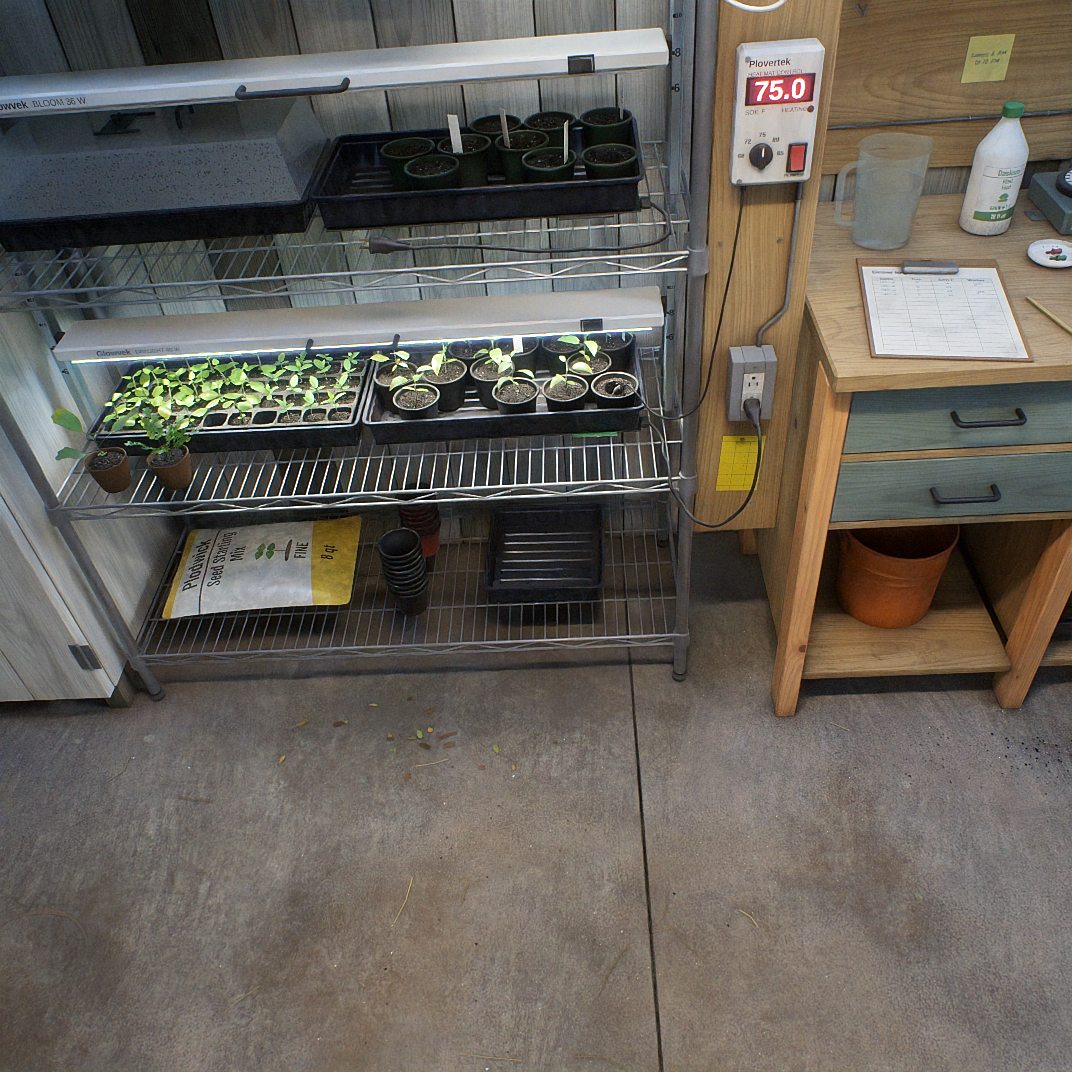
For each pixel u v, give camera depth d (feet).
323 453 7.580
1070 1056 5.000
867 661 6.502
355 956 5.656
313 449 7.554
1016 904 5.607
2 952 5.828
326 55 4.935
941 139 5.829
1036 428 5.011
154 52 5.584
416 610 6.927
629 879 5.889
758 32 4.139
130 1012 5.508
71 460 6.429
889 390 4.858
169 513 5.946
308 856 6.158
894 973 5.369
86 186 5.033
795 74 4.121
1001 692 6.592
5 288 5.782
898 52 5.498
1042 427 5.007
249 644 6.884
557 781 6.437
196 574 7.137
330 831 6.280
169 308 6.718
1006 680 6.502
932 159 5.911
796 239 4.779
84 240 5.224
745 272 4.903
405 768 6.594
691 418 5.405
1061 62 5.527
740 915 5.671
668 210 5.094
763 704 6.782
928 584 6.424
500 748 6.664
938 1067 5.005
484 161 5.264
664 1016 5.287
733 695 6.858
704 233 4.671
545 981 5.472
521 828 6.198
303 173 5.497
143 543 7.403
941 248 5.525
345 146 5.703
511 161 5.215
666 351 5.903
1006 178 5.347
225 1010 5.479
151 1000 5.550
